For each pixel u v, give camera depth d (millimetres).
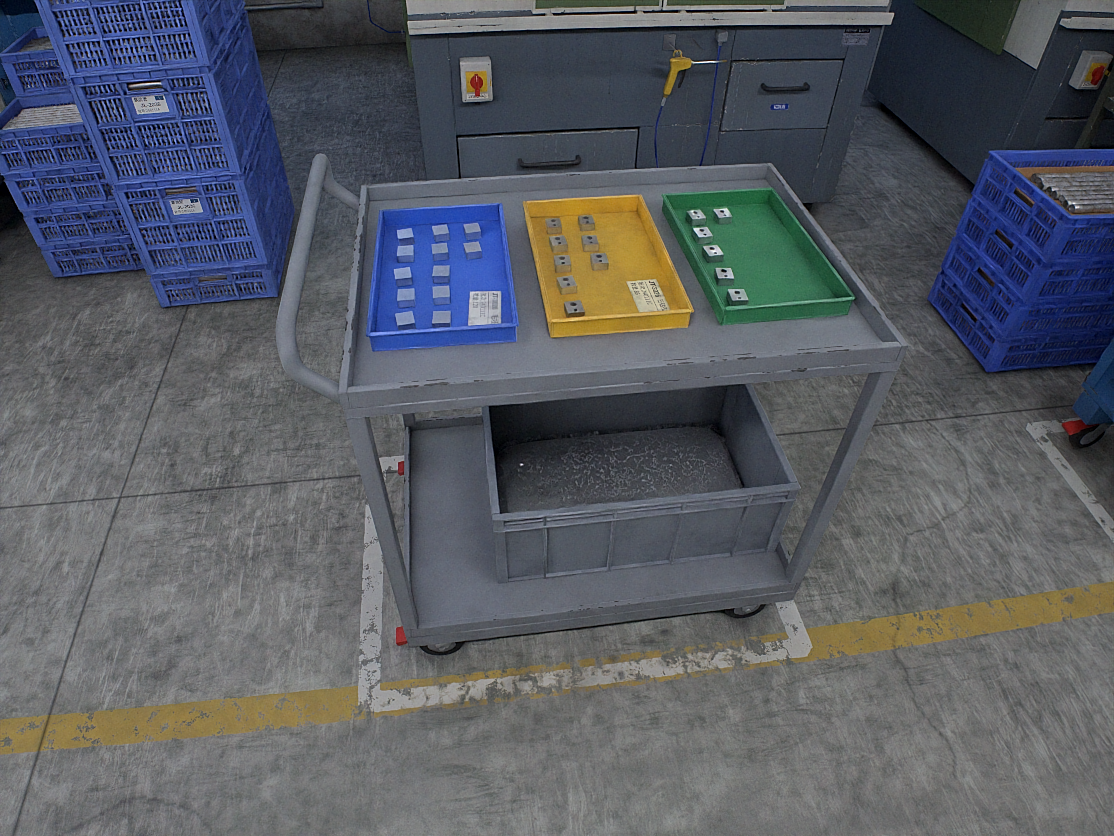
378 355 1064
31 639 1586
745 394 1625
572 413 1729
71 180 2372
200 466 1959
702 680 1551
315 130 3471
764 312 1116
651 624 1644
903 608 1675
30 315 2431
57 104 2420
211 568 1731
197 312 2444
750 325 1124
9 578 1696
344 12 4214
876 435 2070
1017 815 1348
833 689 1536
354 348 1058
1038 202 1973
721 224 1331
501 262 1233
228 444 2018
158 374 2221
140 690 1511
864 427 1166
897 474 1967
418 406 1000
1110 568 1751
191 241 2310
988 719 1485
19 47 2412
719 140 2656
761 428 1549
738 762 1428
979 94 2947
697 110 2564
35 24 2554
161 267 2356
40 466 1950
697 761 1429
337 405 2132
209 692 1513
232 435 2042
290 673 1549
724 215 1328
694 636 1624
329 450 2007
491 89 2362
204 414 2100
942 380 2241
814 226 1281
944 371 2272
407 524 1588
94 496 1879
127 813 1336
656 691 1533
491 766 1419
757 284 1197
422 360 1057
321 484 1921
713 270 1224
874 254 2746
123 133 2039
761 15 2308
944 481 1950
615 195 1407
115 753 1416
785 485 1417
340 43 4333
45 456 1976
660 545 1507
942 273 2443
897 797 1377
